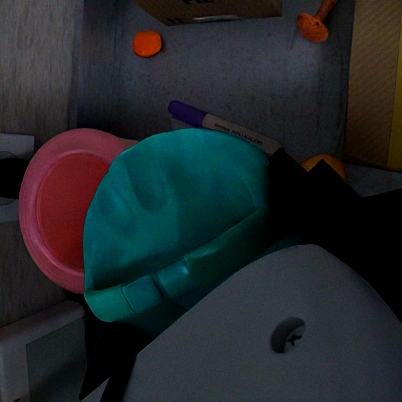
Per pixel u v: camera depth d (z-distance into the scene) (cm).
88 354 42.4
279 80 45.8
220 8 42.8
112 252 15.0
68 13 46.2
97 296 12.7
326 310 5.3
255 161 13.4
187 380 6.4
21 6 39.4
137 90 52.2
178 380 6.6
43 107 44.4
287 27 44.9
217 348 6.4
